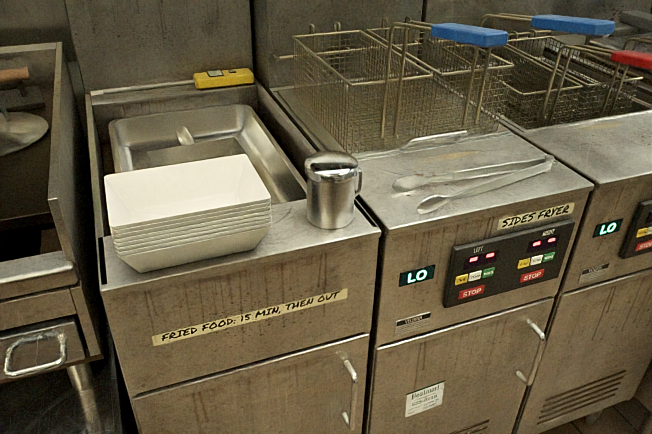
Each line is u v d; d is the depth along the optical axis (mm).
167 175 788
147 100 1258
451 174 938
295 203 887
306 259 810
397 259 880
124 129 1253
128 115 1260
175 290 753
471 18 1424
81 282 752
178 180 794
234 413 926
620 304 1205
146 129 1272
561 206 959
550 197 928
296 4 1242
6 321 729
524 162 971
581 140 1103
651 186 1026
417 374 1061
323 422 1031
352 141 1001
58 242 797
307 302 856
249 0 1295
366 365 991
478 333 1064
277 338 874
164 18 1245
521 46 1476
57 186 709
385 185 939
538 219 955
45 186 874
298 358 913
